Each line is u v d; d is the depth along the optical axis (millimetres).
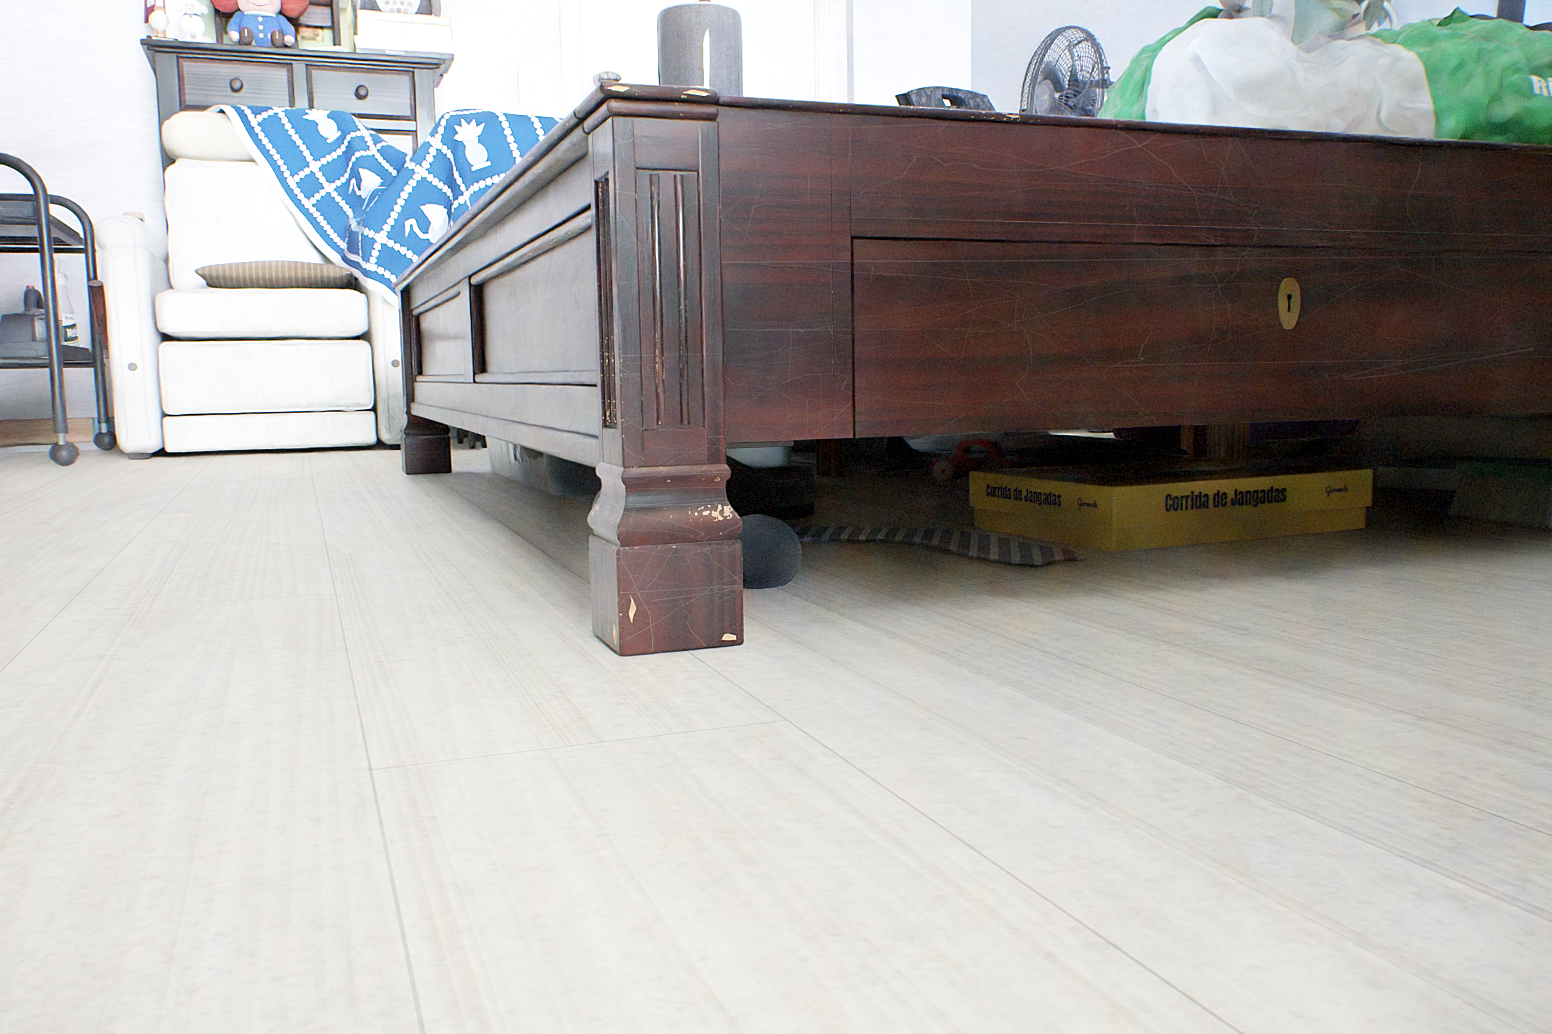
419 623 881
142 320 2745
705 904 408
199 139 3146
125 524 1526
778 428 803
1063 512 1212
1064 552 1100
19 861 455
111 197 3652
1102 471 1313
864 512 1514
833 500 1660
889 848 453
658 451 765
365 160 3173
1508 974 352
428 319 2026
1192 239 897
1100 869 430
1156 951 370
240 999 351
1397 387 977
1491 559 1078
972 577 1033
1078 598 931
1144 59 1183
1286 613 862
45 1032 335
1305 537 1232
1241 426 1497
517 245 1142
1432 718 604
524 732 608
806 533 1276
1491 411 1013
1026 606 904
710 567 777
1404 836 455
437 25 3529
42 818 500
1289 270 930
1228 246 925
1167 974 356
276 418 2861
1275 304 928
